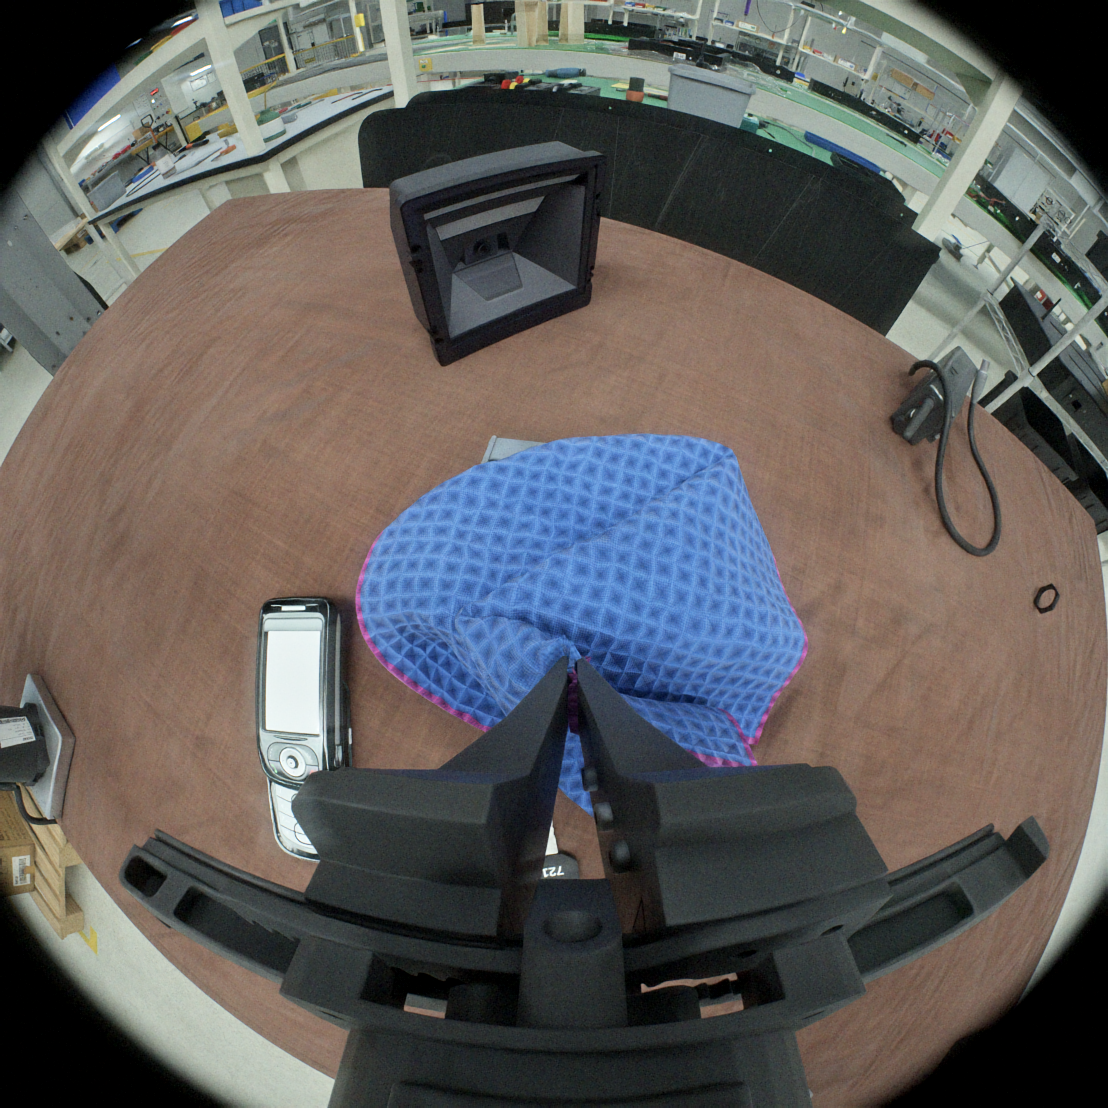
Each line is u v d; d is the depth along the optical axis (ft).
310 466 0.774
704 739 0.445
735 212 1.427
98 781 0.492
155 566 0.684
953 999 0.306
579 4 3.443
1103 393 1.624
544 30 3.792
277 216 1.218
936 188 1.190
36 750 0.410
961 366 0.756
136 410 0.843
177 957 0.366
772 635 0.540
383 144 1.525
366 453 0.786
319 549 0.713
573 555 0.533
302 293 0.985
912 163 3.148
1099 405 1.488
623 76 3.923
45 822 0.405
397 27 1.186
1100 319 2.653
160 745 0.553
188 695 0.598
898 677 0.651
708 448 0.633
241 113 1.530
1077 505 0.858
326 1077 1.456
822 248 1.381
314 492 0.754
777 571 0.671
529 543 0.599
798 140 2.019
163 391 0.864
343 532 0.726
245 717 0.596
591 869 0.541
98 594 0.648
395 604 0.547
